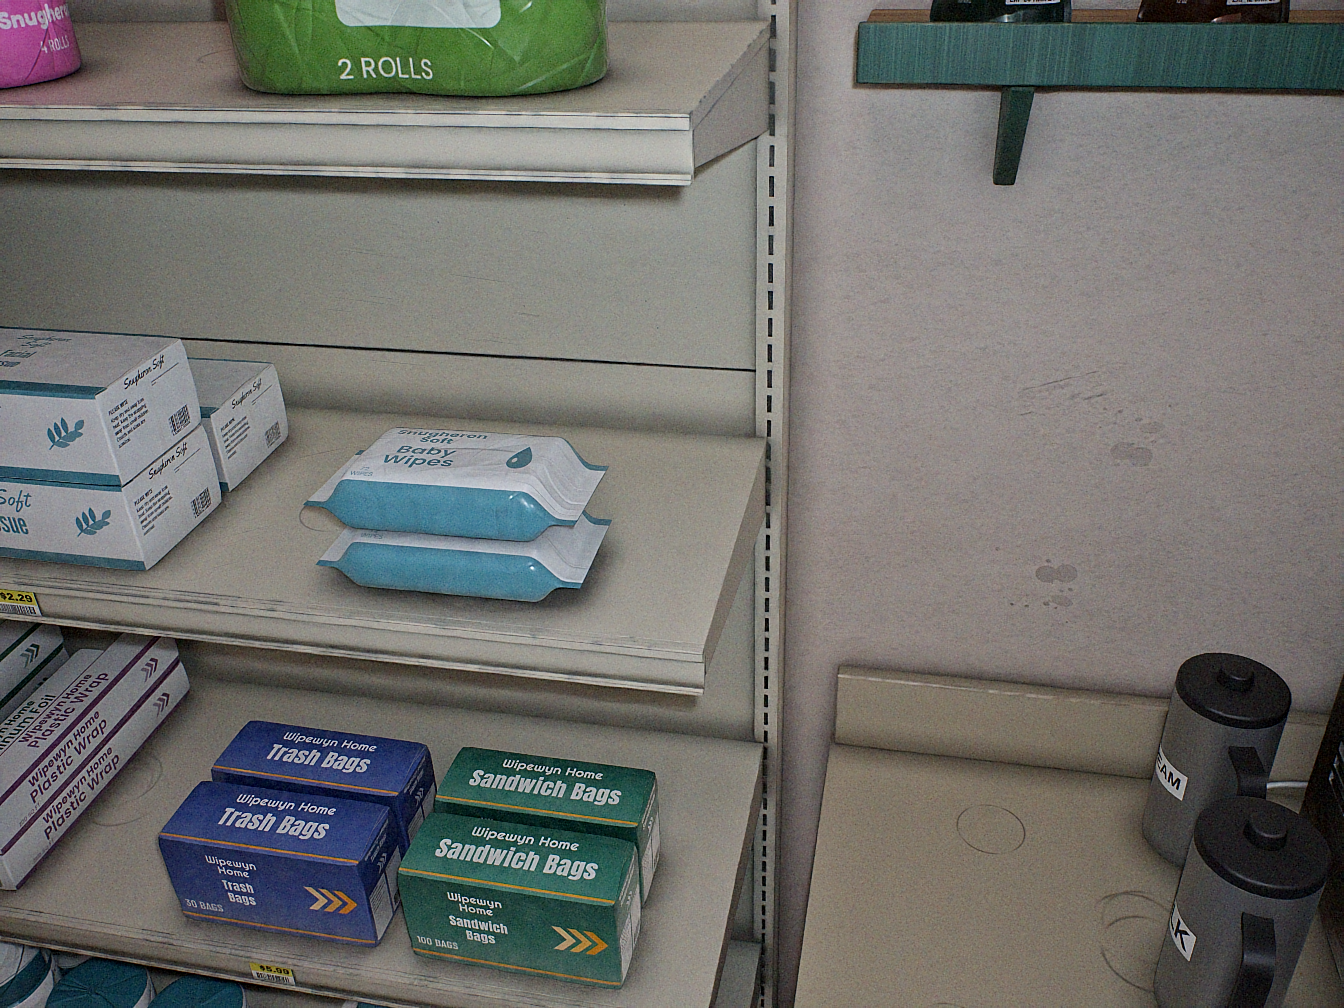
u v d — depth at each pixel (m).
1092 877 1.165
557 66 0.692
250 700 1.392
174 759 1.307
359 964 1.065
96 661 1.302
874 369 1.128
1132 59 0.805
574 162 0.676
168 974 1.453
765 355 1.072
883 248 1.067
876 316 1.101
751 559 1.196
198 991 1.312
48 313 1.218
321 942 1.087
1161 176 0.989
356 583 0.900
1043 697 1.252
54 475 0.909
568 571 0.882
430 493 0.846
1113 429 1.110
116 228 1.151
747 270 1.043
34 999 1.321
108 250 1.165
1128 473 1.129
